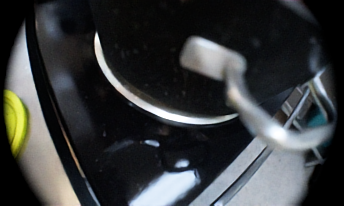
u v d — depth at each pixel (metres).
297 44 0.055
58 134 0.130
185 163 0.134
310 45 0.054
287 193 1.073
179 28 0.063
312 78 0.088
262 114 0.055
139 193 0.113
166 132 0.143
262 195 1.022
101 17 0.091
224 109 0.124
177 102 0.122
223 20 0.053
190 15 0.056
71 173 0.110
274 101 0.207
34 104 0.114
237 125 0.169
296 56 0.061
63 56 0.155
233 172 1.062
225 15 0.052
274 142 0.051
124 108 0.144
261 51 0.061
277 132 0.051
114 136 0.129
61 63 0.150
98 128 0.129
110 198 0.106
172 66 0.085
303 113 1.225
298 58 0.063
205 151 0.144
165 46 0.075
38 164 0.094
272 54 0.062
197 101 0.112
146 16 0.066
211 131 0.156
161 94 0.119
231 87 0.063
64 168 0.102
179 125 0.150
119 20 0.078
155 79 0.104
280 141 0.050
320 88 0.086
